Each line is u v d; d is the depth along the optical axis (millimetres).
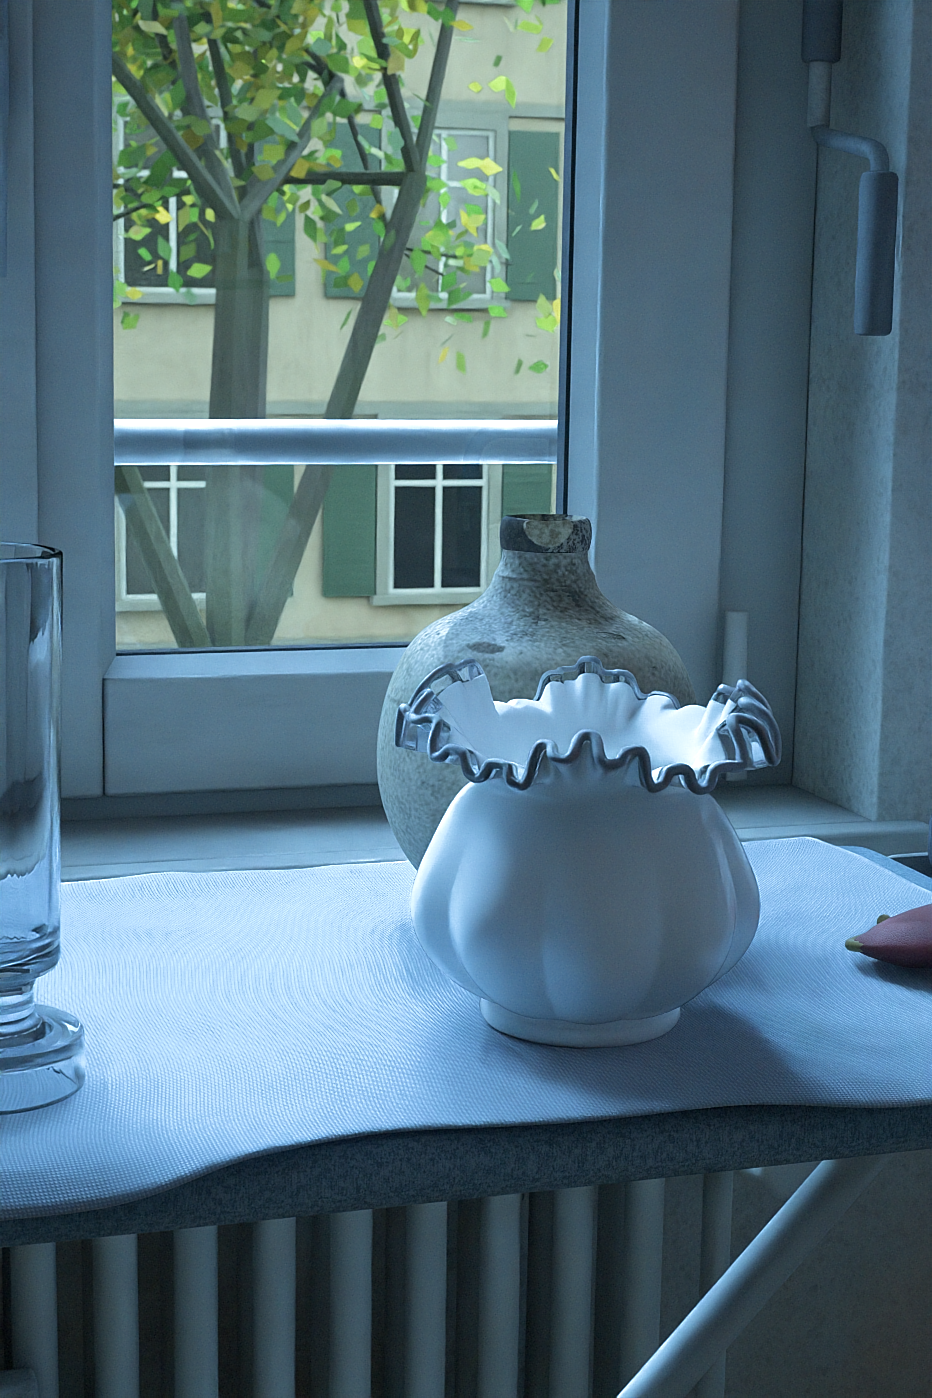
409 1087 856
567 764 844
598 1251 1395
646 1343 1354
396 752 1050
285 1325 1282
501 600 1057
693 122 1457
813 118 1435
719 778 1560
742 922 910
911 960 1000
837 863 1220
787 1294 1506
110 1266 1244
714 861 892
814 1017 951
